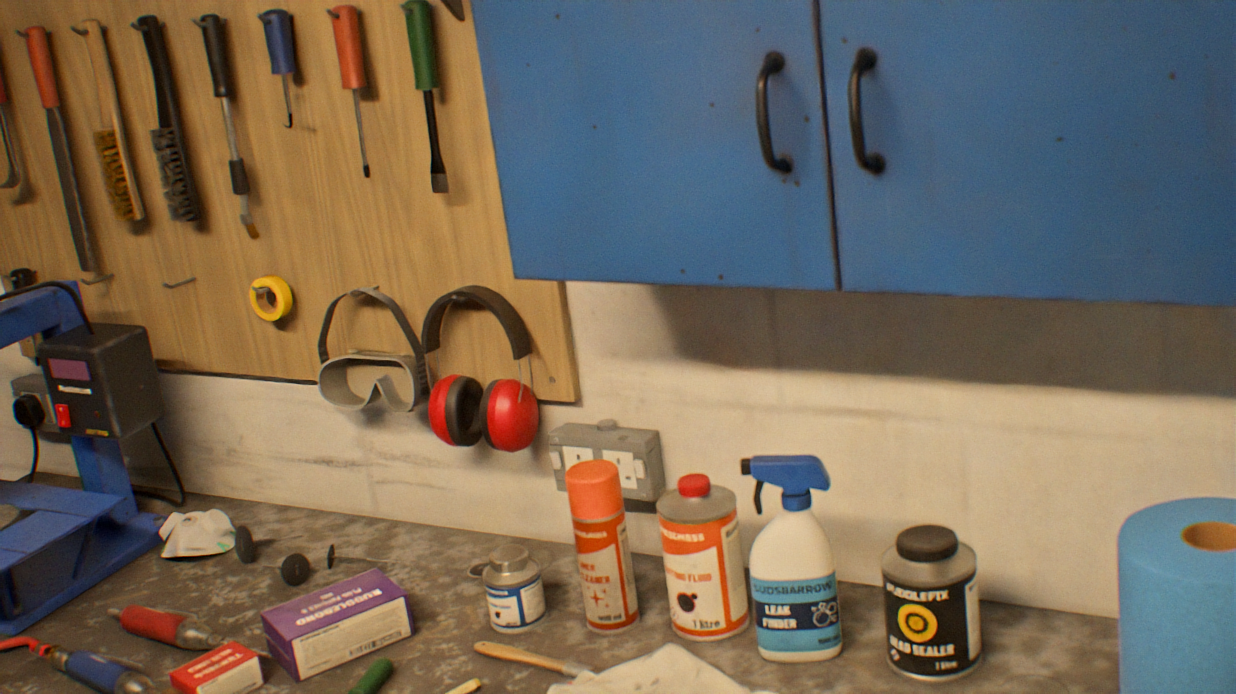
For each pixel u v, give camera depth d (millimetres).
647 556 2058
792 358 1856
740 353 1889
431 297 2067
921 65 1410
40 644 1984
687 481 1810
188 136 2176
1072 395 1702
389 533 2229
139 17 2140
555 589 2004
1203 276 1356
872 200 1481
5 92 2289
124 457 2529
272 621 1893
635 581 1996
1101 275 1400
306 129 2067
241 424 2366
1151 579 1480
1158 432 1670
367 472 2272
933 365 1770
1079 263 1405
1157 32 1302
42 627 2091
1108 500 1726
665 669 1712
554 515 2127
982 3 1364
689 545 1790
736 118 1519
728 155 1538
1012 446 1759
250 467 2391
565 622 1919
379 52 1964
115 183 2200
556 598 1981
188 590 2139
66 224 2365
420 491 2234
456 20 1891
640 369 1969
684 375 1940
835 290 1534
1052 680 1664
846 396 1839
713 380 1922
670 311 1916
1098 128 1354
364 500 2296
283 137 2092
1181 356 1628
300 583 2112
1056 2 1333
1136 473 1699
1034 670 1687
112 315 2388
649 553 2070
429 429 2182
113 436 2153
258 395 2325
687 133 1551
